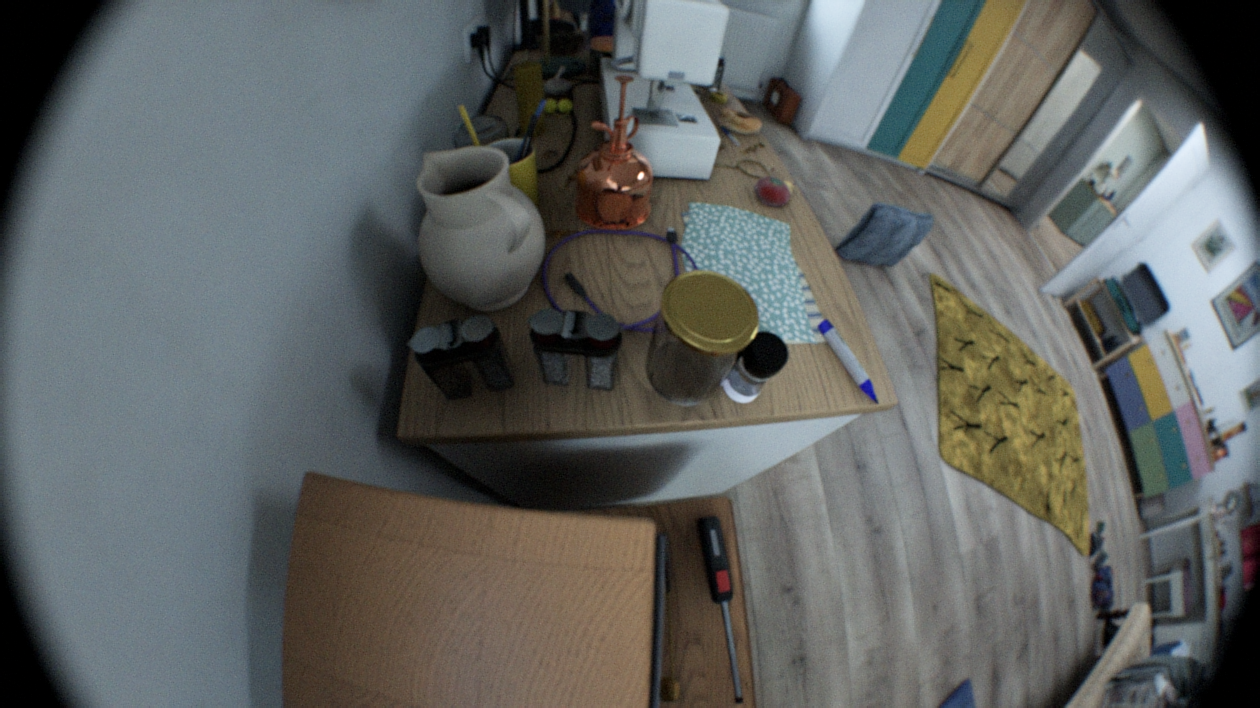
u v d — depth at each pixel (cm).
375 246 35.8
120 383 7.3
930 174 239.4
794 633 91.8
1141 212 88.6
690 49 36.3
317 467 25.2
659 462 58.4
